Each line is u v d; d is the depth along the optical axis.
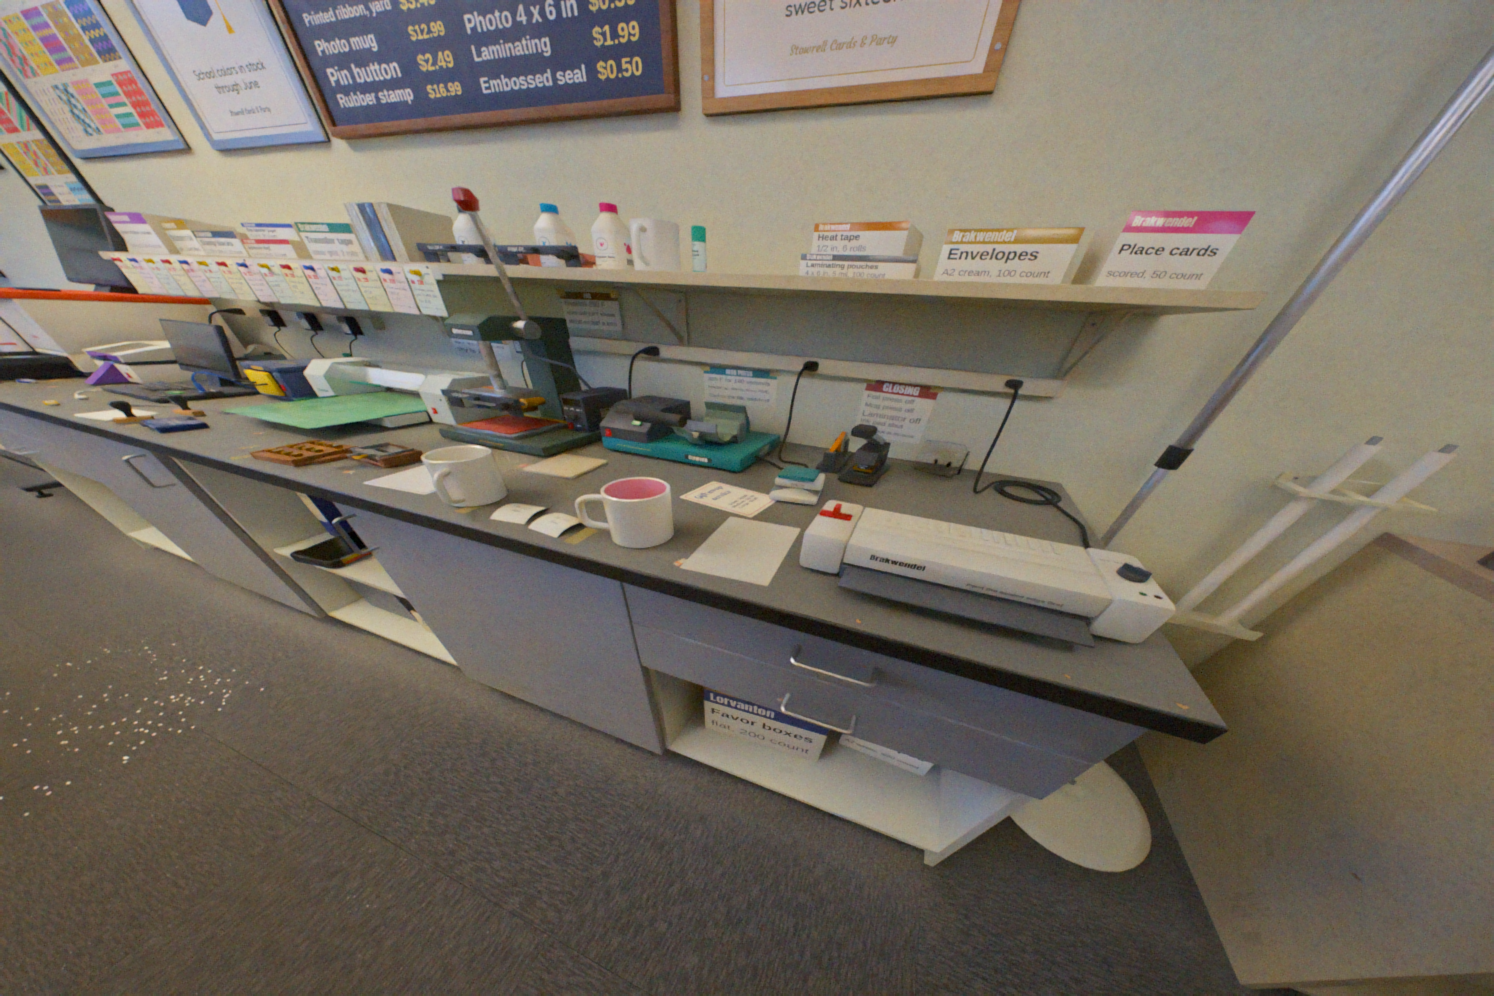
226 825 0.831
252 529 1.062
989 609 0.416
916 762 0.891
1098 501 0.859
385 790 0.907
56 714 1.019
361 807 0.874
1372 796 0.625
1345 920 0.609
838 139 0.662
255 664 1.187
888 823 0.827
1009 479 0.859
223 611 1.371
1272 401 0.673
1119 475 0.816
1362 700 0.676
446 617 0.876
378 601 1.255
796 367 0.876
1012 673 0.372
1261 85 0.504
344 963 0.670
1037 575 0.413
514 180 0.872
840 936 0.734
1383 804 0.611
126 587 1.449
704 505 0.656
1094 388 0.745
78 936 0.680
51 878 0.743
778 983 0.678
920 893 0.797
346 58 0.826
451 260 0.877
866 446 0.805
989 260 0.546
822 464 0.828
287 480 0.660
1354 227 0.491
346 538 0.718
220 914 0.714
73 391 1.062
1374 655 0.680
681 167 0.757
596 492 0.678
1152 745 1.062
